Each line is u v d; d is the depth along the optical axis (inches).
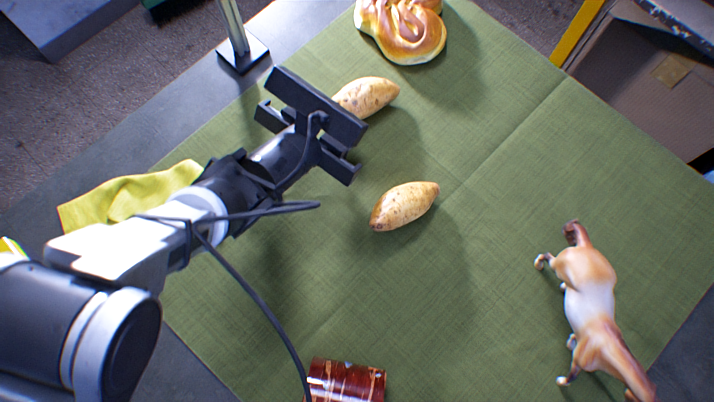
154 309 11.37
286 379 24.03
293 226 26.51
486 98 29.02
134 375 11.12
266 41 30.33
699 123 39.02
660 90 39.53
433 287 25.48
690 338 24.73
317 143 22.96
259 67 29.74
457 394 23.84
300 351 24.46
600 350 19.91
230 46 29.65
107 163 27.73
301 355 24.39
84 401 10.02
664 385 24.03
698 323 24.97
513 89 29.20
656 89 39.74
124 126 28.46
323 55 29.94
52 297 10.22
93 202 26.83
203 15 67.49
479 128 28.39
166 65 64.95
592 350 20.19
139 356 11.12
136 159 27.81
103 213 26.40
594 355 20.16
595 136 28.15
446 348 24.52
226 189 17.68
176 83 29.38
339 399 20.81
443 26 29.19
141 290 12.01
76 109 62.86
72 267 10.81
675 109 39.76
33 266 11.04
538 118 28.59
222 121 28.51
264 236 26.33
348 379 21.31
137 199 26.72
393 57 29.26
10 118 62.44
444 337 24.68
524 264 25.87
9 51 65.61
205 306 25.16
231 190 17.92
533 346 24.55
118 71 64.65
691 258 25.98
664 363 24.35
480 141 28.12
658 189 27.16
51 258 11.43
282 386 23.93
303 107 21.53
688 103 38.48
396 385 23.96
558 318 24.99
